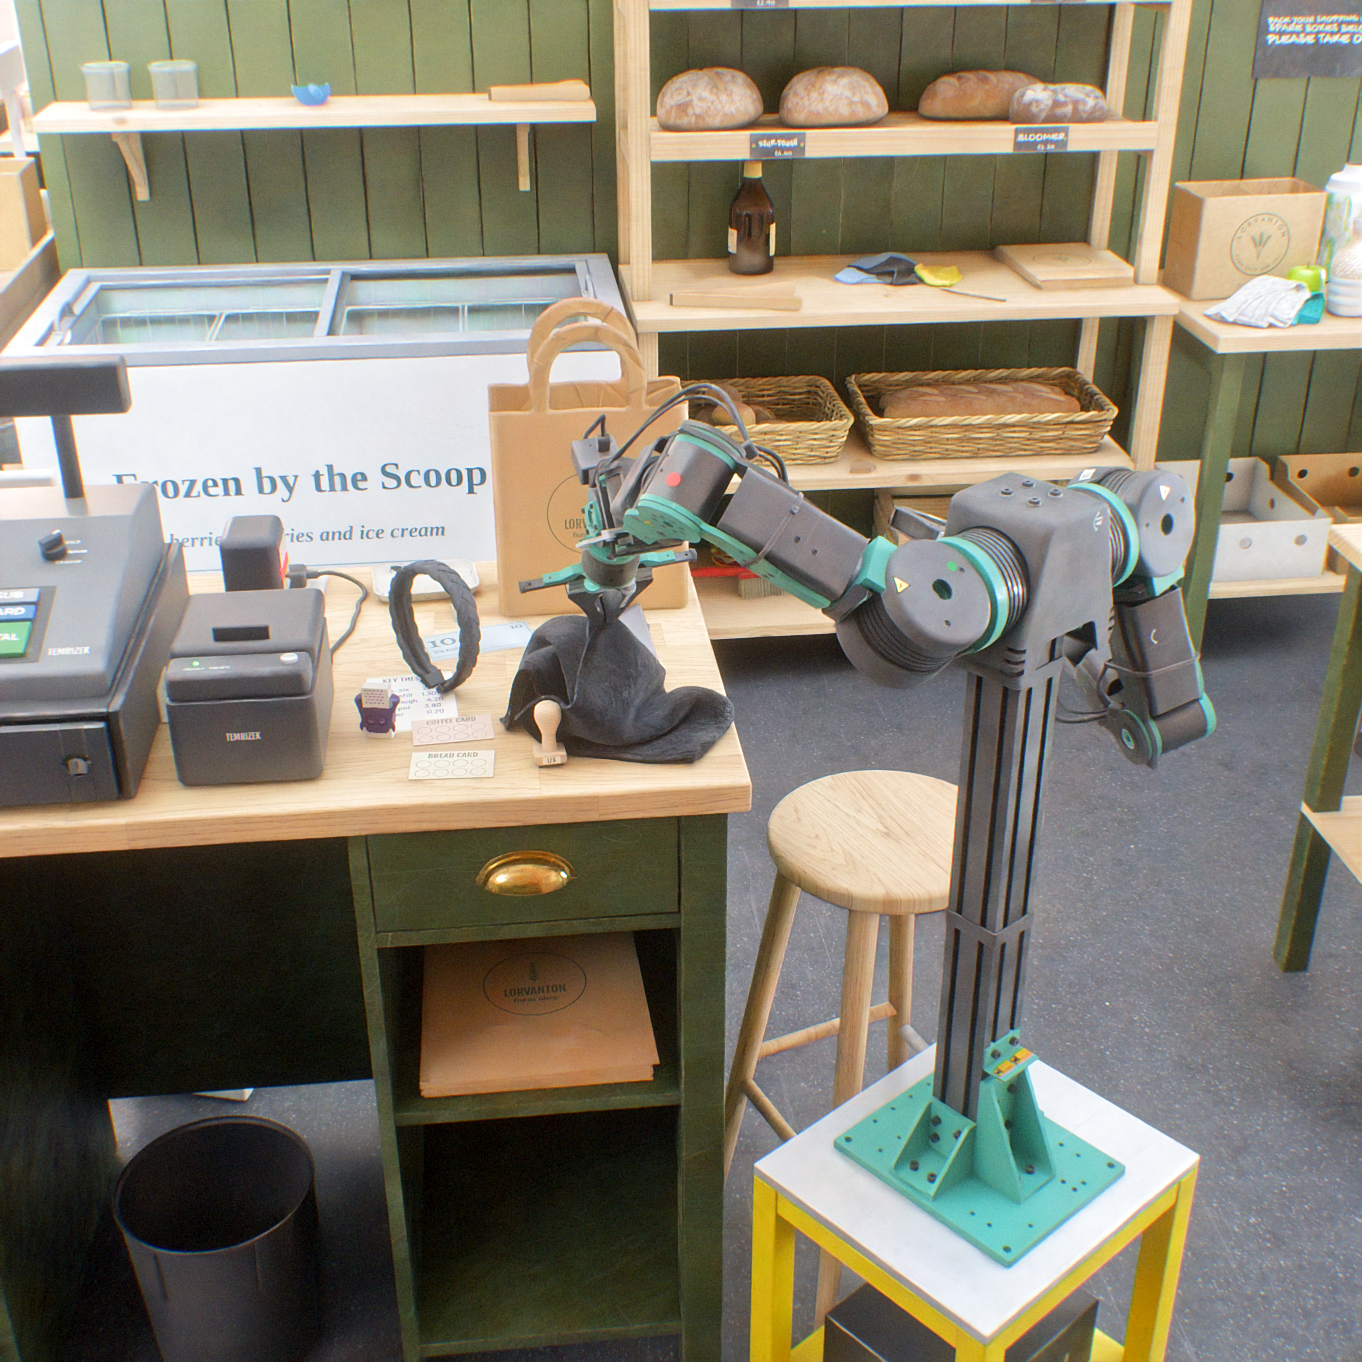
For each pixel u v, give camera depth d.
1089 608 1.546
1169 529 1.627
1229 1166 2.515
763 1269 1.913
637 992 2.085
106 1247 2.381
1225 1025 2.801
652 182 3.744
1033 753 1.617
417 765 1.770
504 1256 2.220
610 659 1.777
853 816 2.139
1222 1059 2.726
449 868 1.781
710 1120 1.973
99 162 3.618
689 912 1.836
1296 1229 2.405
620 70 3.606
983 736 1.614
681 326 3.416
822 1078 2.689
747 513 1.387
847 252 3.863
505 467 1.998
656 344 3.445
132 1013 2.452
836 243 3.851
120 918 2.377
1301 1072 2.698
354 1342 2.235
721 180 3.759
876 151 3.422
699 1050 1.924
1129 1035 2.779
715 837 1.795
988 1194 1.804
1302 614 4.187
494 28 3.582
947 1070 1.821
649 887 1.820
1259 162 3.893
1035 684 1.573
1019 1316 1.688
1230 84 3.804
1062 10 3.673
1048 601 1.496
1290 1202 2.451
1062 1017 2.820
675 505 1.375
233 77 3.571
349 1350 2.223
